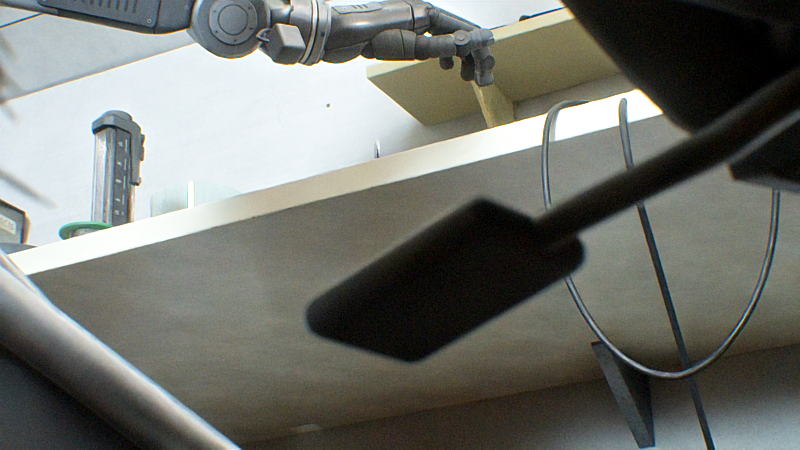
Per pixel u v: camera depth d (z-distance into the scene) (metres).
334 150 2.089
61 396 0.666
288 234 1.398
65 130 2.339
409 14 1.417
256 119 2.171
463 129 2.002
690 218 1.390
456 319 0.390
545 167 1.210
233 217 1.373
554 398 1.820
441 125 2.020
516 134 1.262
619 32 0.454
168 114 2.252
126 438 0.670
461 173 1.293
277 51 1.311
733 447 1.703
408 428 1.899
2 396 0.658
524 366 1.756
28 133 2.373
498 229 0.358
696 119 0.458
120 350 1.667
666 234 1.422
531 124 1.258
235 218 1.371
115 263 1.448
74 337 0.648
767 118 0.331
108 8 1.344
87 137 2.313
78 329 0.652
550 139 1.245
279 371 1.748
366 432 1.925
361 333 0.389
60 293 1.512
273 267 1.468
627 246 1.445
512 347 1.696
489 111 1.901
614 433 1.772
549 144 1.248
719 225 1.406
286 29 1.318
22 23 2.288
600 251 1.454
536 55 1.870
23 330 0.643
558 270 0.376
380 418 1.922
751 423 1.702
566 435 1.799
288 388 1.805
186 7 1.363
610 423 1.778
